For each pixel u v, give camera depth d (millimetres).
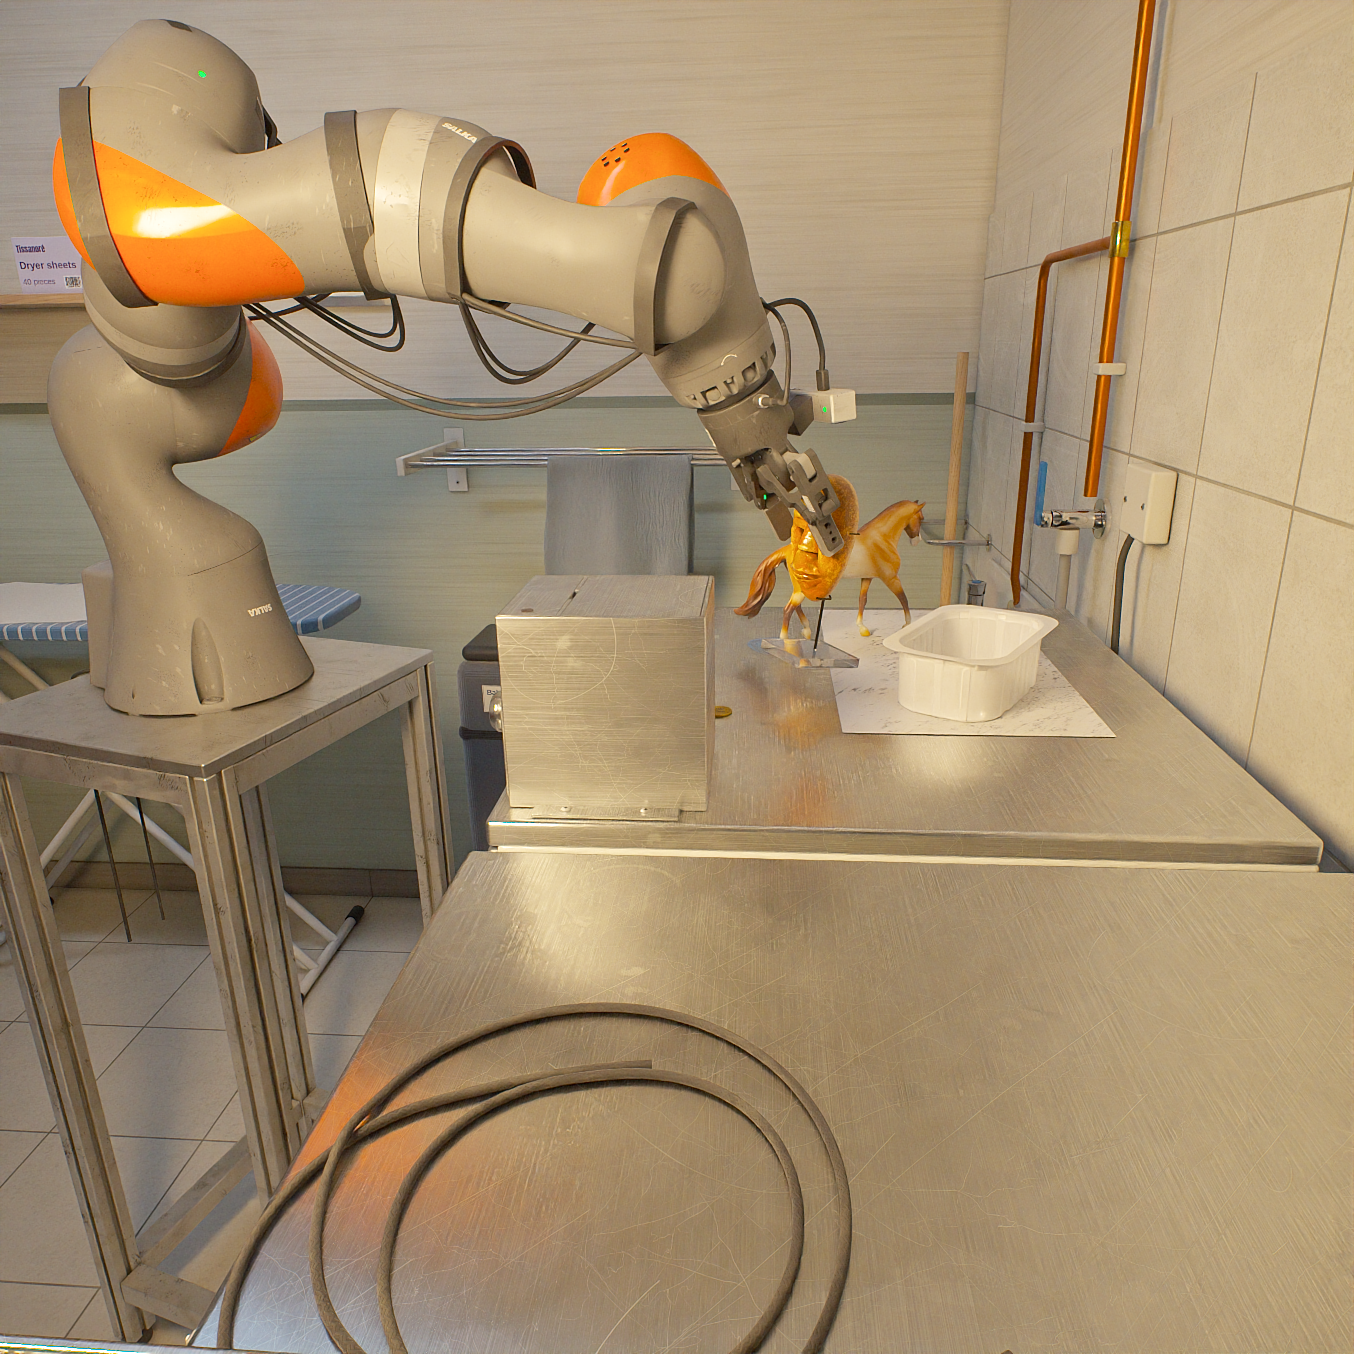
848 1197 401
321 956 2325
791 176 2004
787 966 555
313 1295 368
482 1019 516
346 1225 397
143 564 1125
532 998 532
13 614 2014
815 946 573
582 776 736
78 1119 1310
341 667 1310
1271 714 875
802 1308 360
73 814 2161
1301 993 526
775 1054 488
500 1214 401
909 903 615
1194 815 720
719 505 2229
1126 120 1158
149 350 932
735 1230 392
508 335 2147
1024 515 1640
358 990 2246
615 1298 365
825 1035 500
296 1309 363
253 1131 1174
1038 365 1564
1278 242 871
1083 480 1394
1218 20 1009
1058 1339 348
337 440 2250
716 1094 459
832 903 616
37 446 2309
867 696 964
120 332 914
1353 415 758
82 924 2520
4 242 2167
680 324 746
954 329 2073
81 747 1070
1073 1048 488
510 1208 404
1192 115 1050
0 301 2021
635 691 711
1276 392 872
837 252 2043
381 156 723
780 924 595
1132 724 888
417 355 2175
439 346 2166
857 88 1946
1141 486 1102
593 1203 405
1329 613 787
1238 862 692
